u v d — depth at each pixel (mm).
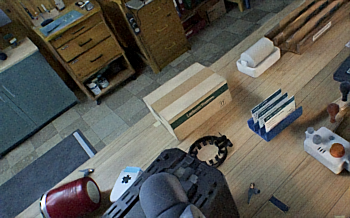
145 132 840
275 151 676
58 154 2255
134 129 861
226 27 2956
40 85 2359
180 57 2787
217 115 810
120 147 823
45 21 2252
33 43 2324
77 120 2509
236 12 3124
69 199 636
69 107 2658
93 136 2301
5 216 1951
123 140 840
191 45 2890
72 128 2448
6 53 2327
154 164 524
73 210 639
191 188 464
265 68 882
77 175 791
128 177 689
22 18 2415
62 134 2427
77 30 2185
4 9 2315
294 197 587
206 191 457
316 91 775
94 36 2290
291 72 855
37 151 2358
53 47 2121
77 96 2782
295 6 1115
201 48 2801
